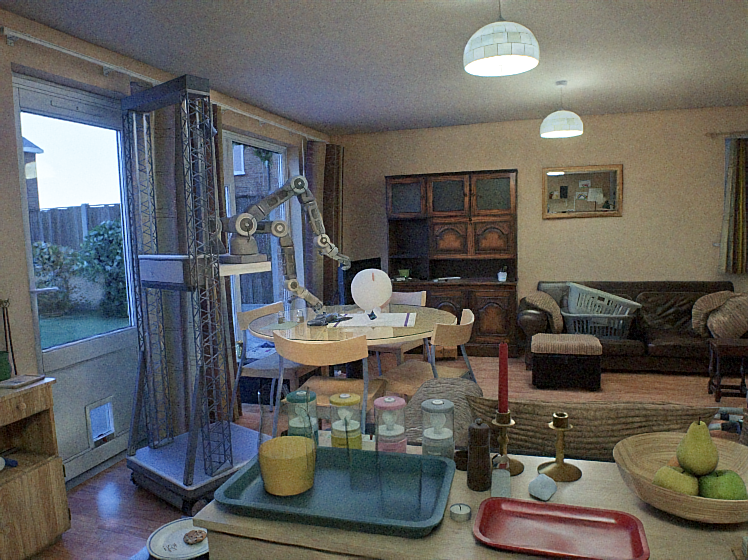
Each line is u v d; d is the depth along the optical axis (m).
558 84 3.792
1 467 1.997
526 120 5.242
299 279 5.254
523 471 1.097
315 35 2.749
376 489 1.035
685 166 4.860
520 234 5.387
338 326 2.895
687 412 1.226
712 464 0.881
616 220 5.098
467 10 2.474
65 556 2.098
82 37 2.606
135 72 3.003
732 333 4.080
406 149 5.638
